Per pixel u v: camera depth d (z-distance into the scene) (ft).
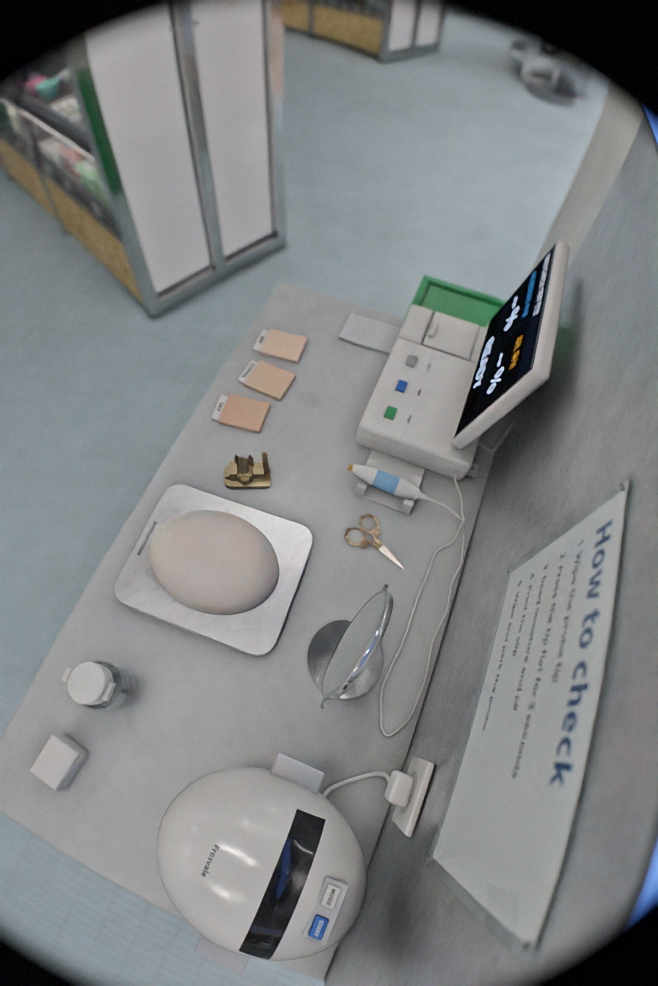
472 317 3.843
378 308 6.790
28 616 4.795
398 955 1.173
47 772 1.934
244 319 6.653
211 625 2.292
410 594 2.433
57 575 4.997
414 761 1.838
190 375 6.199
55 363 6.285
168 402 6.004
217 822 1.466
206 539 2.254
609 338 1.490
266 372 3.015
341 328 3.231
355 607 2.400
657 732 0.651
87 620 2.348
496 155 8.969
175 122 4.814
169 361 6.301
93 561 5.074
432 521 2.613
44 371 6.224
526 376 1.922
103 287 6.952
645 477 0.981
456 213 7.919
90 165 5.374
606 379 1.407
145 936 3.583
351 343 3.172
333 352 3.135
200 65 4.454
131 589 2.362
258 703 2.196
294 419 2.896
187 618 2.305
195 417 2.892
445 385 2.772
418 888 1.291
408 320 2.999
